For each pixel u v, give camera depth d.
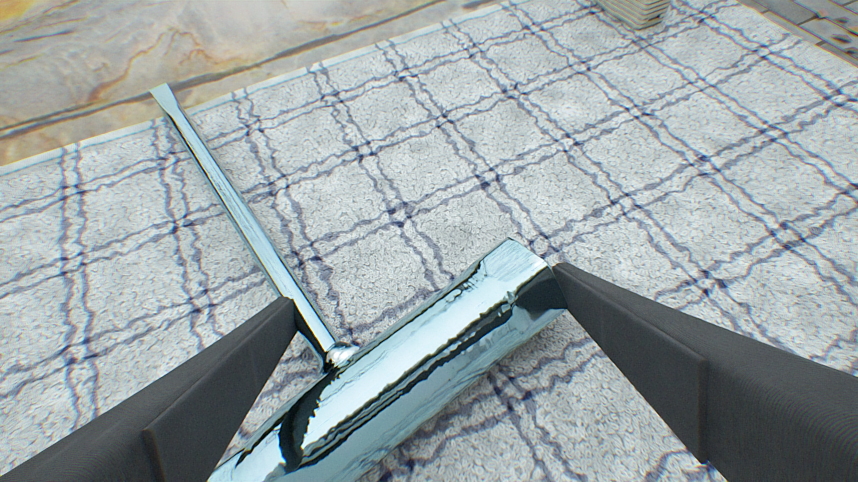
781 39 0.176
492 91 0.170
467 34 0.192
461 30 0.194
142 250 0.135
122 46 0.204
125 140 0.163
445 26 0.196
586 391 0.107
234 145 0.159
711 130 0.154
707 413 0.055
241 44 0.201
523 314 0.097
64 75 0.193
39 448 0.105
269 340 0.091
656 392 0.065
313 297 0.124
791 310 0.117
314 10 0.215
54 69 0.196
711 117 0.158
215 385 0.067
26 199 0.149
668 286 0.122
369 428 0.085
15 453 0.104
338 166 0.152
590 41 0.186
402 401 0.088
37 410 0.110
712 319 0.116
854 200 0.136
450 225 0.136
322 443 0.083
